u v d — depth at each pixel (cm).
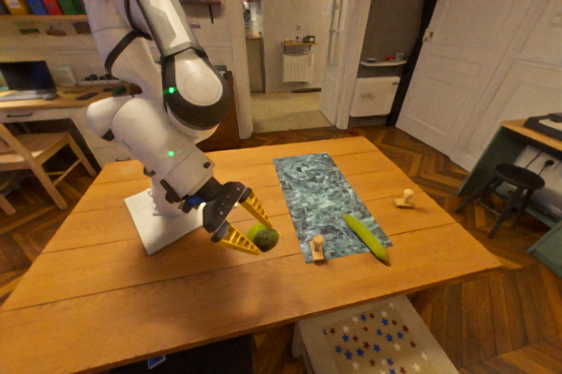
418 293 83.7
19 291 56.2
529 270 140.9
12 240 156.0
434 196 195.4
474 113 214.3
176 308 53.3
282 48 385.5
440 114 246.0
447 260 64.0
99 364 44.9
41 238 157.5
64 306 53.5
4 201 169.8
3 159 155.9
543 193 171.8
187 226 72.0
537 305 124.3
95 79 199.7
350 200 83.3
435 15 229.4
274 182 91.7
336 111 298.9
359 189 88.6
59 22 182.3
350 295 56.0
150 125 36.9
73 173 218.2
